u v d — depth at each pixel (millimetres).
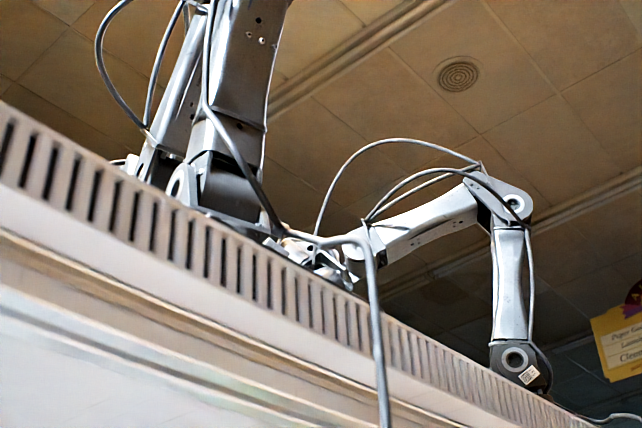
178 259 372
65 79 4197
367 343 481
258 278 420
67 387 544
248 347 458
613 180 5290
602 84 4481
